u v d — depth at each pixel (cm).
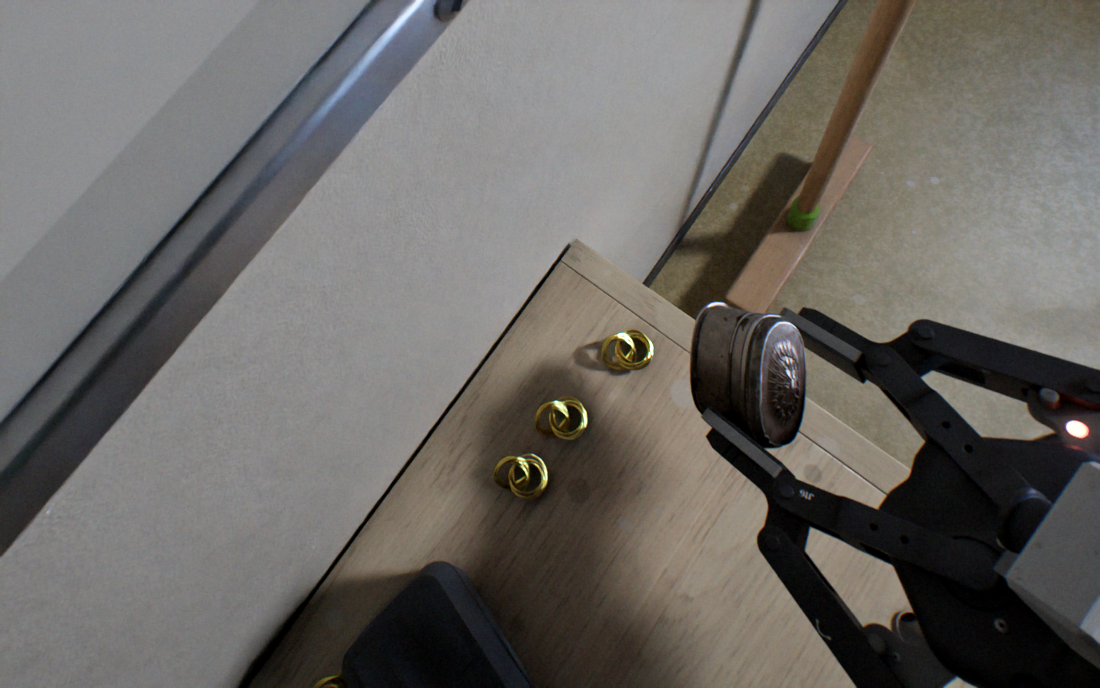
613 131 37.1
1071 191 93.4
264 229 11.1
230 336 17.4
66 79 7.6
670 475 36.4
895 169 99.4
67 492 15.4
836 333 28.4
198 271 10.3
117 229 9.4
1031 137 97.1
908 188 98.0
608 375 39.1
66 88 7.6
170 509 19.8
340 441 28.6
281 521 28.1
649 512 36.0
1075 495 15.8
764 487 26.8
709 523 35.2
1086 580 14.8
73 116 7.9
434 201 23.0
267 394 20.8
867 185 99.3
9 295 8.6
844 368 28.5
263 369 19.7
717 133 72.8
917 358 26.3
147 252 10.1
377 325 24.9
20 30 6.9
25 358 9.3
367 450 32.4
